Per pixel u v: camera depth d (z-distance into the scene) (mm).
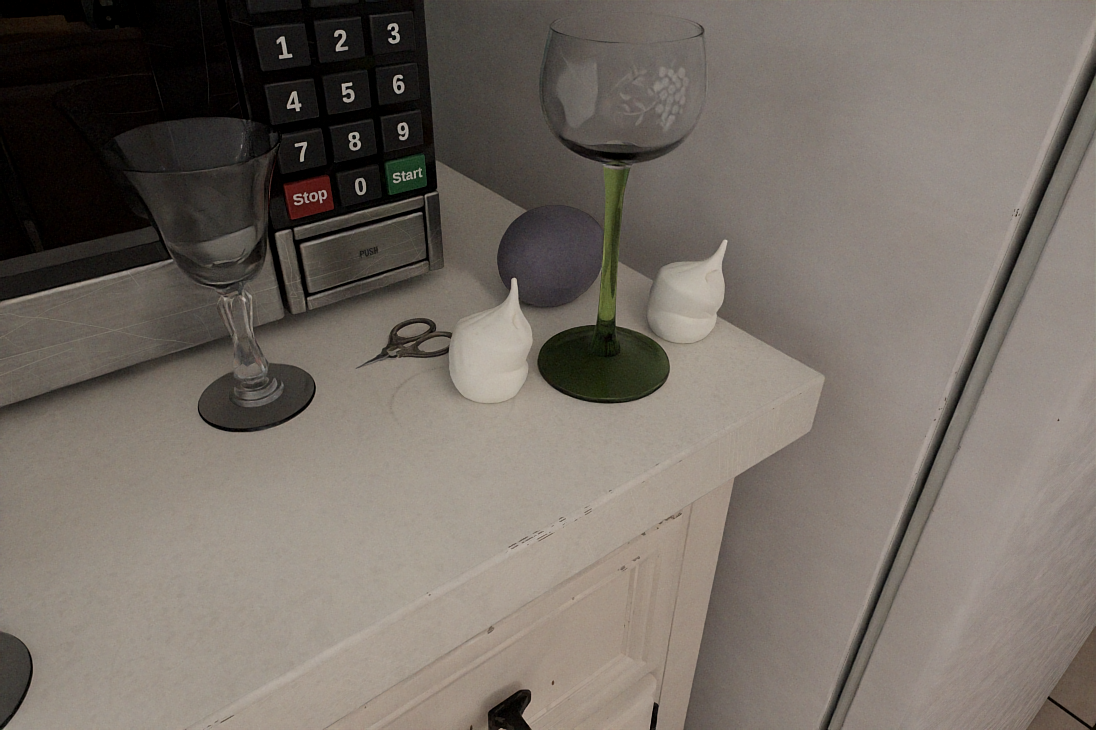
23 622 273
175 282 374
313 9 356
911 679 537
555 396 386
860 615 553
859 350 475
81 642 266
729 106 492
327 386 391
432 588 286
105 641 267
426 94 412
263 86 357
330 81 374
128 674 256
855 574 541
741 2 460
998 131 370
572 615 421
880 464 492
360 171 405
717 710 750
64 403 377
